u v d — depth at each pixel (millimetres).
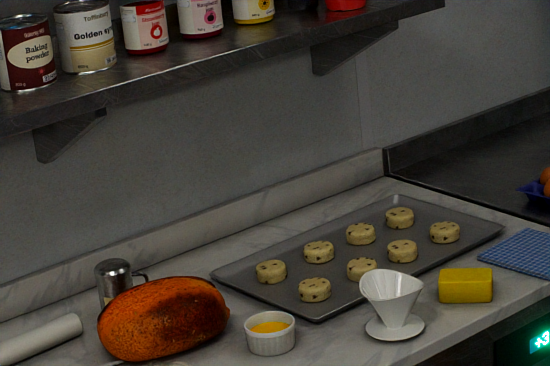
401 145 2988
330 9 2505
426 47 3003
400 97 2986
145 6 2280
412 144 3010
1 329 2397
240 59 2299
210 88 2643
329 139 2877
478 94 3150
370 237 2594
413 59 2985
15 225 2429
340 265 2516
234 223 2725
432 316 2267
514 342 2401
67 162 2471
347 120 2898
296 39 2369
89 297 2497
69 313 2333
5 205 2406
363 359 2144
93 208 2531
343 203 2833
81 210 2515
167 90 2578
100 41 2226
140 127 2558
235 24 2478
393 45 2935
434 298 2335
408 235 2621
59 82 2204
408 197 2772
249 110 2719
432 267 2464
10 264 2441
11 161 2394
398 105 2987
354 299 2322
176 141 2620
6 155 2384
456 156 3044
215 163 2694
